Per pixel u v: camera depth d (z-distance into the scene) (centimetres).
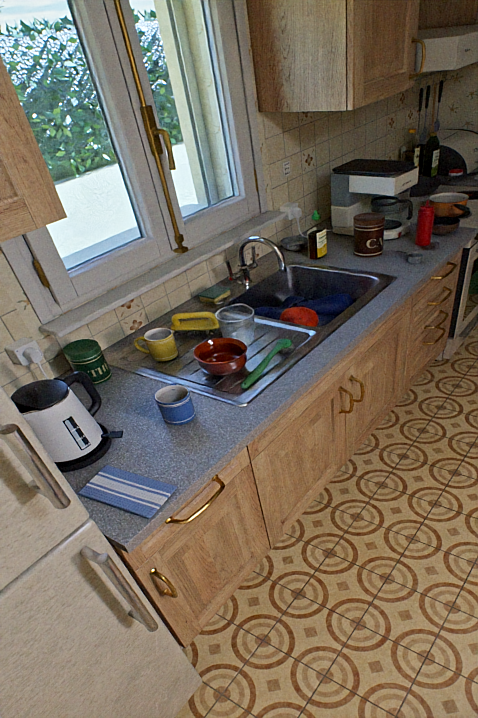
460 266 231.0
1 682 82.9
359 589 172.9
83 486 115.2
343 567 180.3
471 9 215.2
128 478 115.2
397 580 174.1
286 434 150.2
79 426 116.1
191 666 139.7
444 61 181.3
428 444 225.0
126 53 133.0
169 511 108.7
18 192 90.8
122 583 88.3
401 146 277.3
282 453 153.7
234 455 122.0
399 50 174.1
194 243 180.7
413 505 199.0
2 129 84.9
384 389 207.7
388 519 194.9
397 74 178.5
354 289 193.9
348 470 217.5
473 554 179.1
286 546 189.8
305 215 228.2
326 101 167.0
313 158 217.3
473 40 184.3
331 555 184.7
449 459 216.5
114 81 133.2
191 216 175.5
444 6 219.3
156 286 172.7
